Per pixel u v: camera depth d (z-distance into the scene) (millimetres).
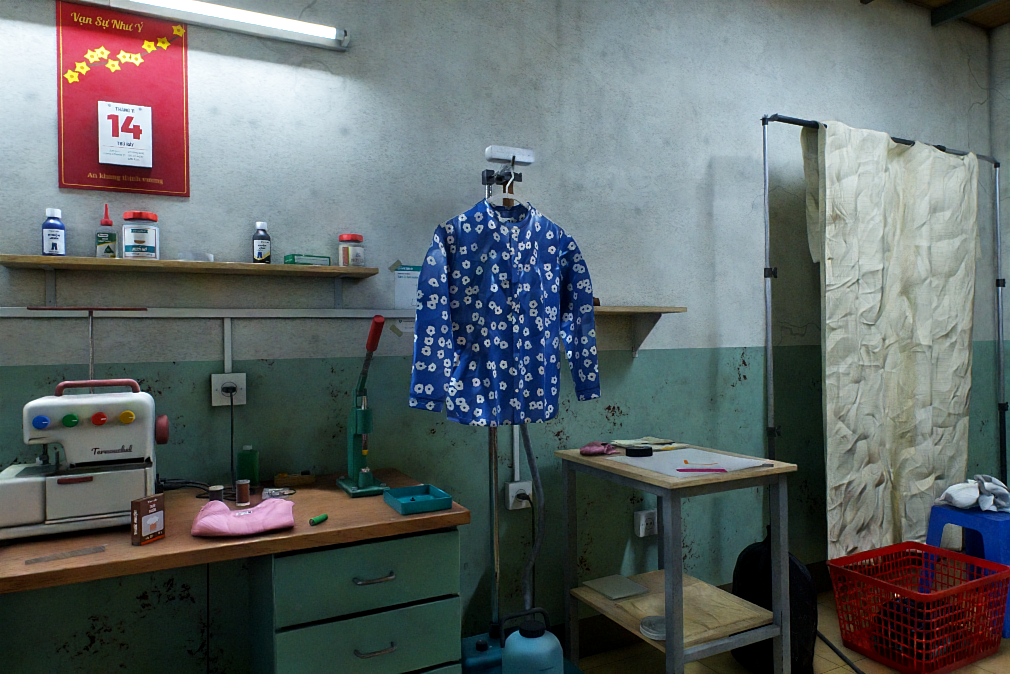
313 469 1945
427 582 1447
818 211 2659
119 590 1721
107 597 1709
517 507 2206
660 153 2544
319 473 1953
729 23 2714
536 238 1923
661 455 2127
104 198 1717
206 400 1819
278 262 1909
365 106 2029
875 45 3135
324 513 1411
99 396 1415
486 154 1999
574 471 2234
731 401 2693
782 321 2831
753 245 2759
